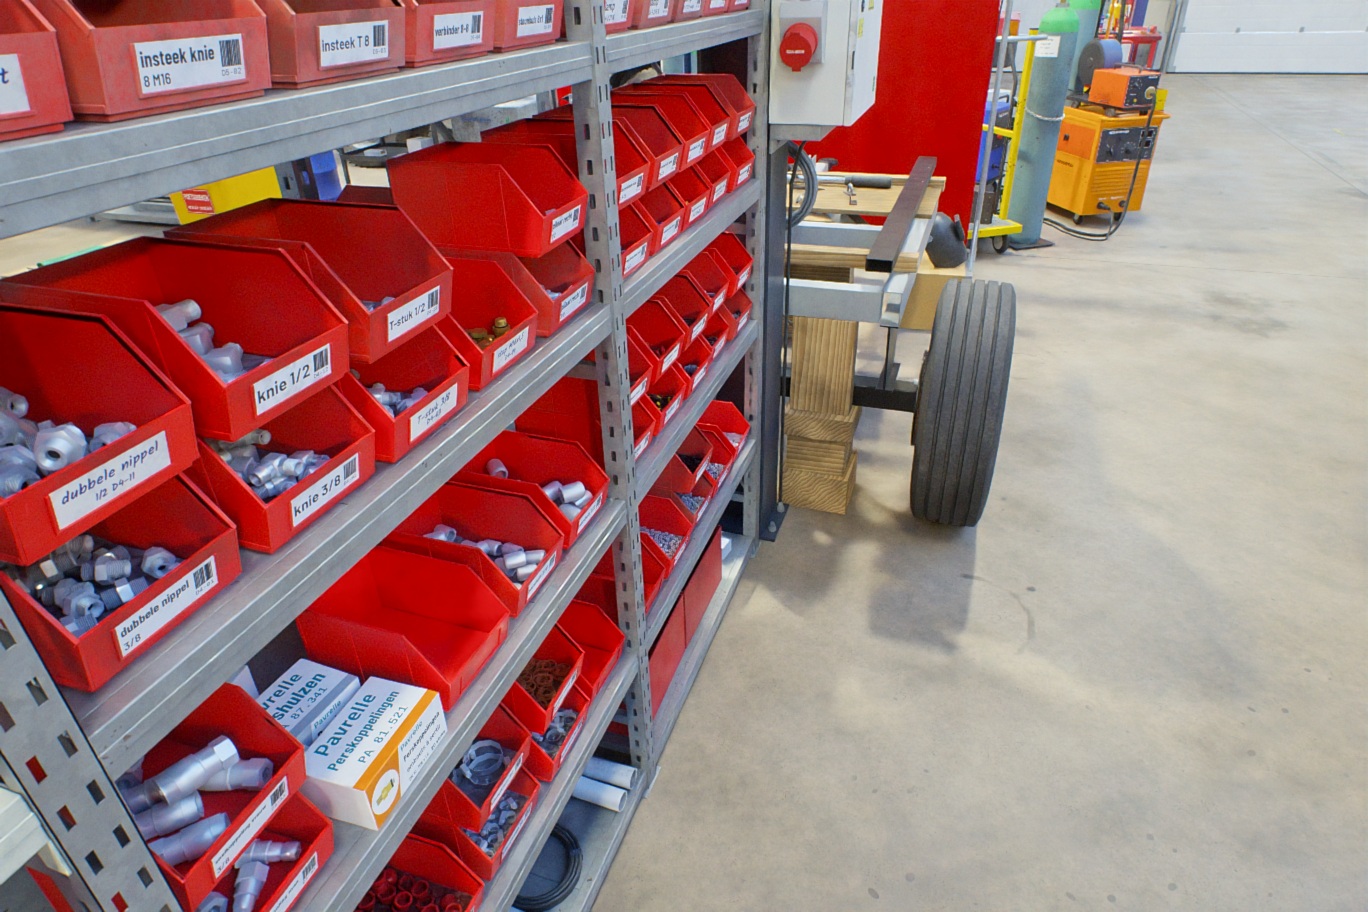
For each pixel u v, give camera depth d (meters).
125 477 0.611
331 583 0.799
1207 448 3.190
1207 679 2.172
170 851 0.757
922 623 2.384
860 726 2.066
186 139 0.589
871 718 2.087
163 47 0.575
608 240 1.276
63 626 0.585
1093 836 1.792
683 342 1.787
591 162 1.269
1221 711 2.079
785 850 1.781
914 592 2.502
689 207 1.653
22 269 5.154
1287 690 2.133
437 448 0.934
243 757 0.871
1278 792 1.874
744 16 1.778
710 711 2.121
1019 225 5.235
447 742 1.047
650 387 1.838
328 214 0.945
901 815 1.847
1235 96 11.094
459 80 0.876
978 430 2.322
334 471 0.807
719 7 1.696
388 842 0.951
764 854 1.774
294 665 1.074
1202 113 9.974
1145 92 5.397
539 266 1.318
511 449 1.517
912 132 4.559
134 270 0.824
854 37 1.912
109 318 0.679
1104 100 5.564
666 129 1.561
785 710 2.117
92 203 0.534
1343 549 2.630
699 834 1.819
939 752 1.992
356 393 0.866
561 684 1.457
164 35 0.574
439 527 1.375
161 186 0.577
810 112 2.022
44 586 0.705
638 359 1.603
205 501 0.698
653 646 2.219
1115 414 3.448
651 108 1.551
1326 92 11.178
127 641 0.631
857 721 2.080
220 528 0.710
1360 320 4.256
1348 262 5.053
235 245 0.789
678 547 1.922
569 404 1.531
